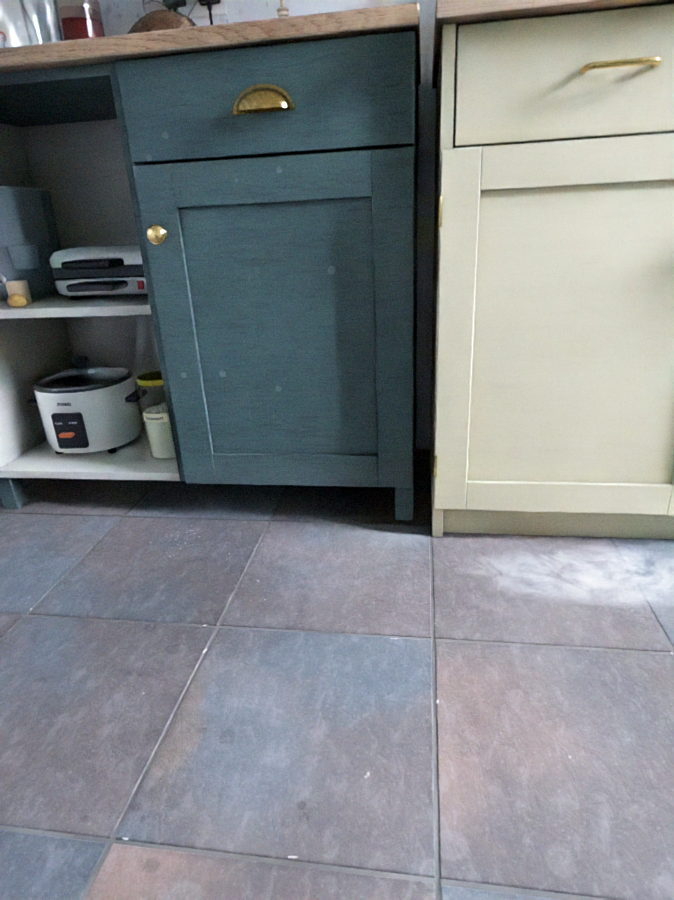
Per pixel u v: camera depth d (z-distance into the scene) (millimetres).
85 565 1121
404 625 912
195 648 886
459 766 676
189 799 654
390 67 882
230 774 681
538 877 560
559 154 847
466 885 558
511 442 1041
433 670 822
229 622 940
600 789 641
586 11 800
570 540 1119
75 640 917
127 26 1288
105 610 986
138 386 1612
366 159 937
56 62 937
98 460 1341
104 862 594
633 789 639
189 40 894
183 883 571
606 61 782
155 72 931
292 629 917
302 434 1156
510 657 836
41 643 915
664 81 809
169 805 648
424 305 1434
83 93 1078
